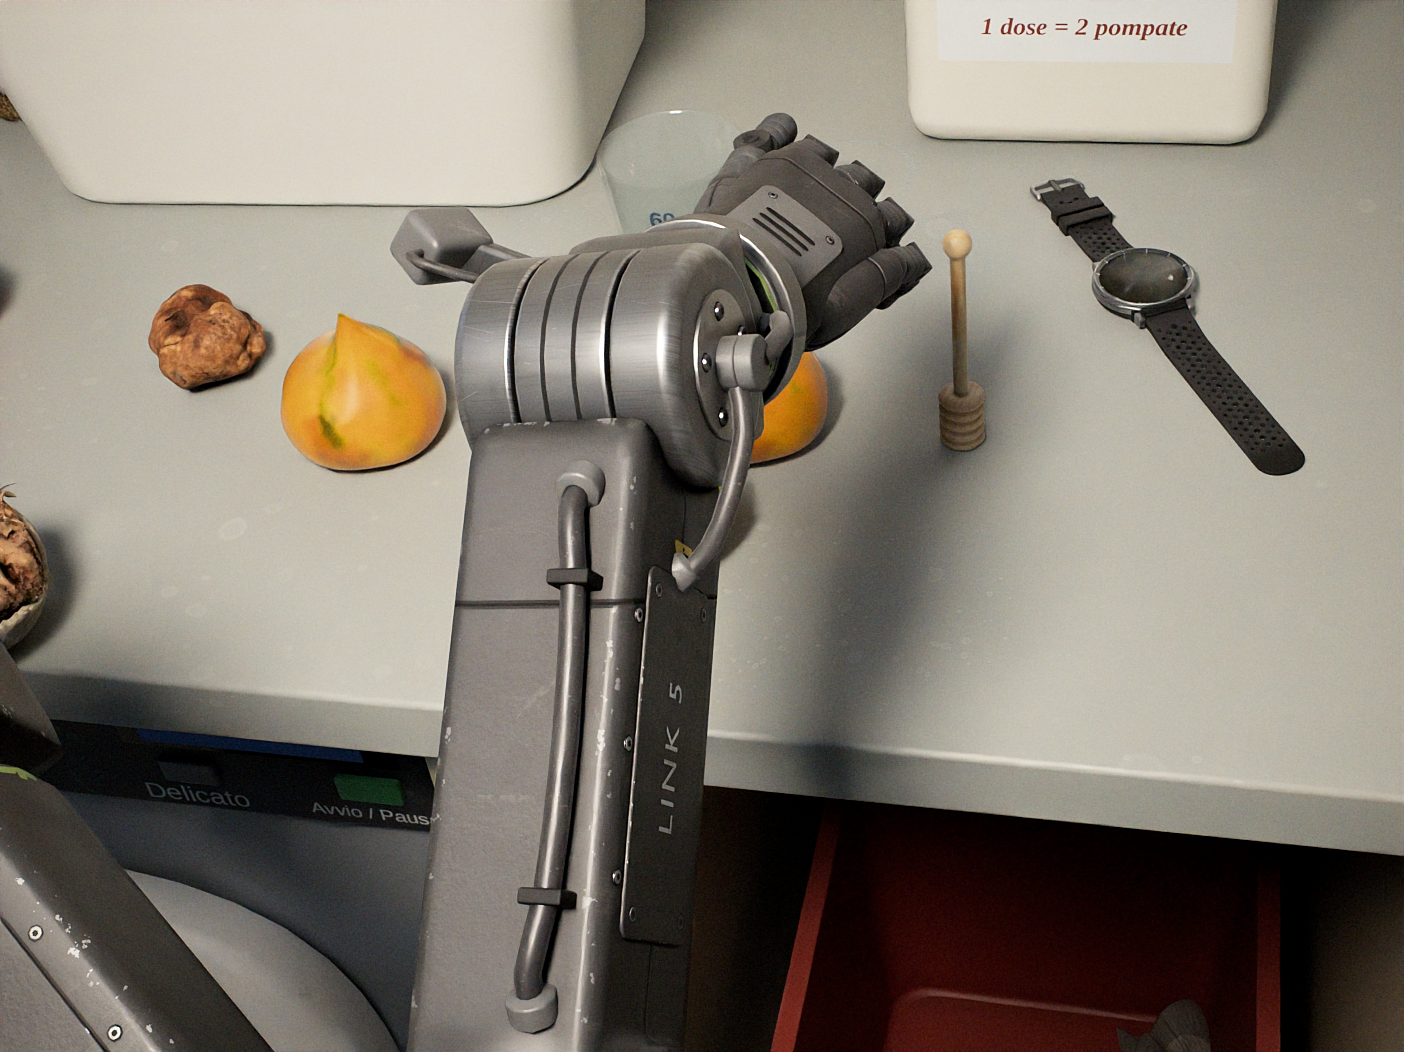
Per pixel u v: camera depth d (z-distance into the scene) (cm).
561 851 45.1
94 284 101.7
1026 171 99.8
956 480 82.3
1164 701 71.7
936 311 91.6
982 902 158.7
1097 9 94.7
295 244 102.4
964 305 79.1
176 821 99.1
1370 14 108.0
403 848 96.2
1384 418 82.2
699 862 126.1
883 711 72.9
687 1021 125.8
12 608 77.8
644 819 47.2
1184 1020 157.4
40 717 55.7
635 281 49.3
